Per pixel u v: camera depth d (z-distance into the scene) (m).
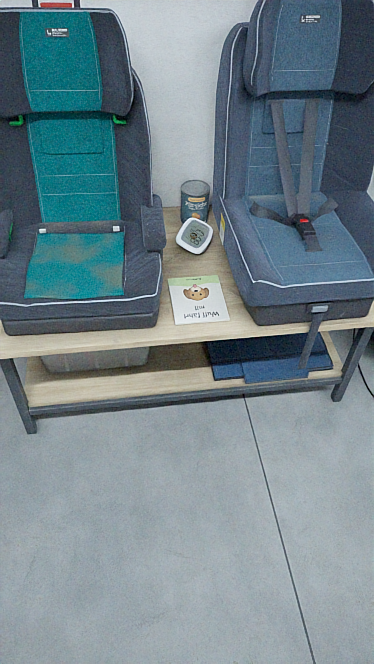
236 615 1.290
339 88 1.225
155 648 1.234
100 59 1.119
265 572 1.363
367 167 1.296
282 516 1.469
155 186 1.554
